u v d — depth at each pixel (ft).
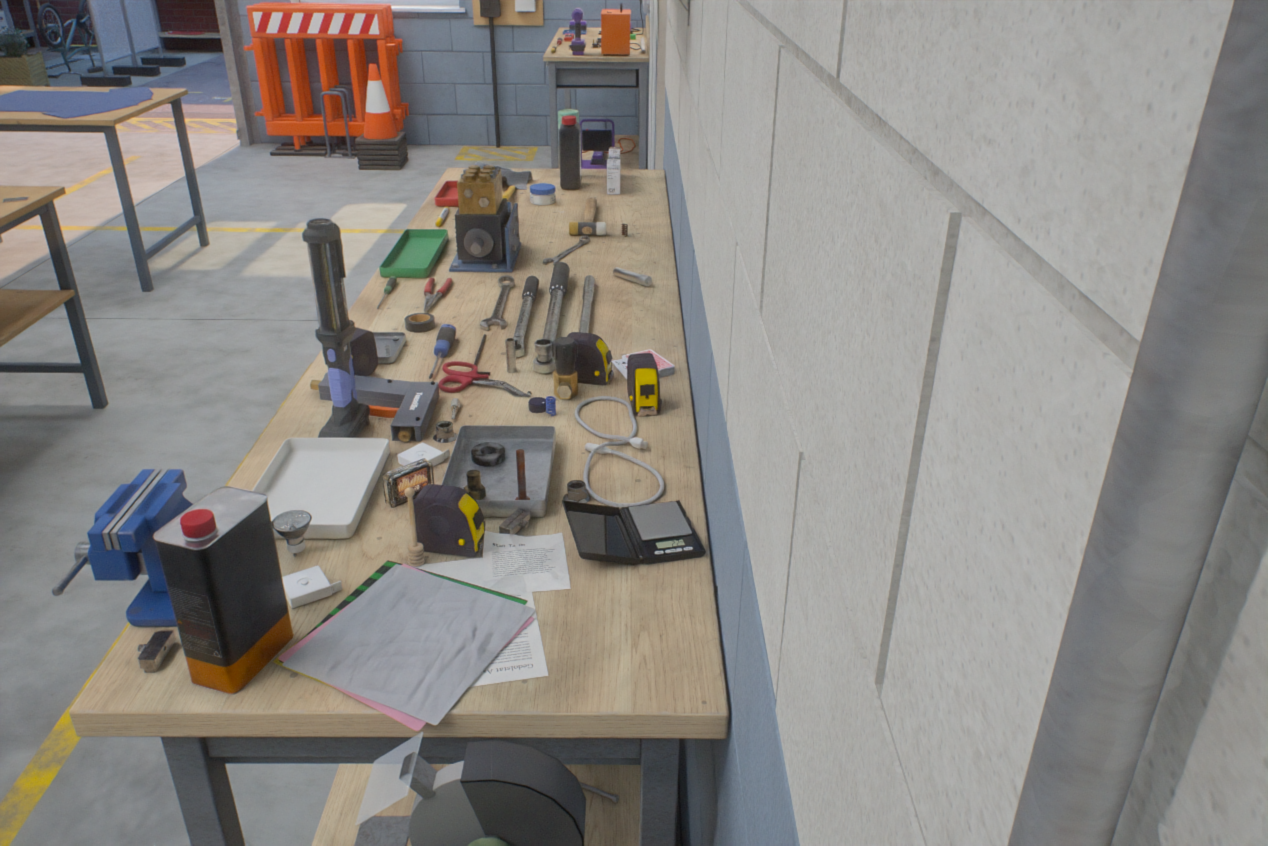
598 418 5.392
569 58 17.853
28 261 16.575
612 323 6.608
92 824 6.564
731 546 3.516
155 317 14.434
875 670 1.447
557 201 9.279
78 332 11.396
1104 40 0.765
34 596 8.682
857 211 1.584
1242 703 0.594
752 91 2.962
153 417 11.667
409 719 3.399
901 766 1.353
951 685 1.118
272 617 3.625
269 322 14.303
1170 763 0.671
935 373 1.212
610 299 7.006
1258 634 0.579
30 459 10.780
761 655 2.693
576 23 17.834
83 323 11.404
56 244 10.912
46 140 24.682
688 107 6.295
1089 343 0.792
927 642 1.207
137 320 14.326
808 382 2.010
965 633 1.073
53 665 7.908
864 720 1.526
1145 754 0.703
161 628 3.820
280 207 19.610
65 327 14.070
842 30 1.727
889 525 1.374
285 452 4.974
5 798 6.750
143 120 27.004
